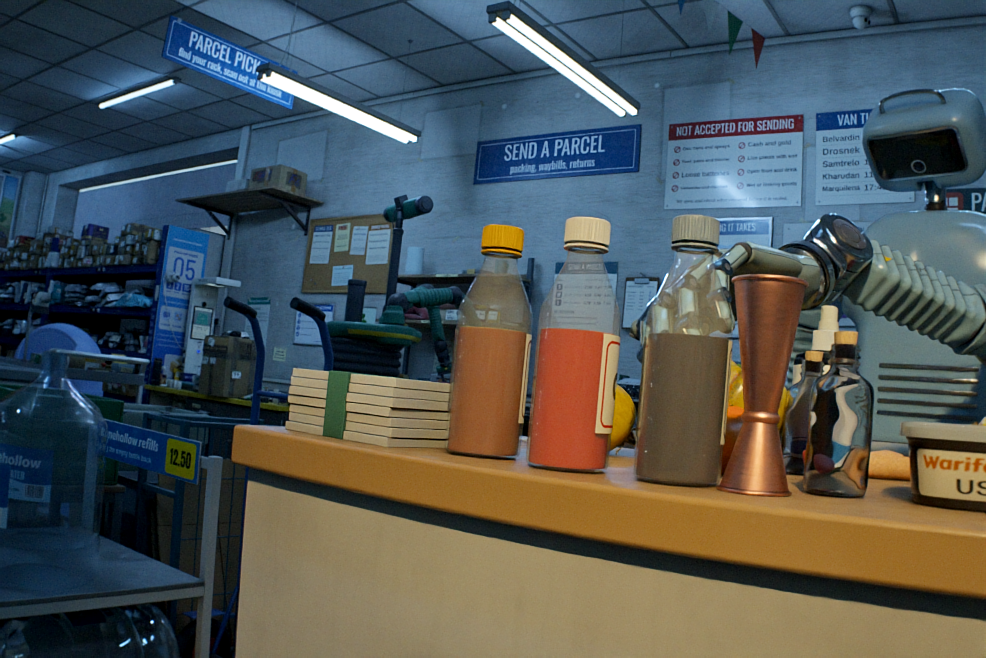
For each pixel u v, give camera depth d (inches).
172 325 242.99
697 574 16.48
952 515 15.34
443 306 198.75
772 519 15.32
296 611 22.87
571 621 17.95
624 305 184.31
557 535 18.47
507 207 207.35
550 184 200.96
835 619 14.74
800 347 53.18
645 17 170.87
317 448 22.49
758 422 18.11
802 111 166.94
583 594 17.88
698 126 180.23
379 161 235.42
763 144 170.96
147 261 242.71
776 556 15.16
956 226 44.28
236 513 100.42
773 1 155.80
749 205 171.21
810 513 14.97
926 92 44.06
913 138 44.70
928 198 47.18
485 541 19.54
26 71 227.97
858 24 152.22
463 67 209.94
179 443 73.08
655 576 17.00
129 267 251.90
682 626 16.48
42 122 281.96
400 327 152.17
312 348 240.70
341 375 23.98
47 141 308.43
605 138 193.46
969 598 13.41
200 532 95.08
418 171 226.19
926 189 47.40
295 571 23.08
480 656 19.16
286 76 161.33
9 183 360.48
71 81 236.00
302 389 24.98
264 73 160.22
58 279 310.38
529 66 205.38
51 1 178.96
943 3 144.79
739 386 25.56
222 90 239.36
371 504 21.73
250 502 24.56
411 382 23.36
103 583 62.69
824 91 164.59
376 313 227.80
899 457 24.93
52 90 245.06
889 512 15.44
